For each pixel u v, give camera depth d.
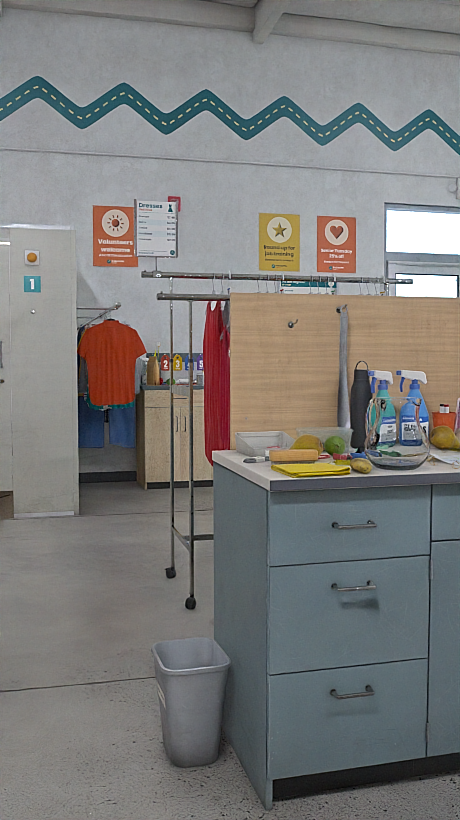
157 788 2.073
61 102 7.071
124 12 7.079
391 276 8.012
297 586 1.932
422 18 7.461
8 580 4.061
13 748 2.286
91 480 7.322
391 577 1.995
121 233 7.266
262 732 1.984
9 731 2.393
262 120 7.545
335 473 1.926
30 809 1.969
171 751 2.187
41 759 2.223
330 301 2.549
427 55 7.940
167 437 6.905
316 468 1.979
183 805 1.992
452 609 2.045
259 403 2.508
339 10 7.257
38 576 4.139
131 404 6.464
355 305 2.572
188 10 7.222
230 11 7.321
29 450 5.691
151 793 2.048
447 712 2.058
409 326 2.624
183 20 7.218
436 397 2.663
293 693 1.945
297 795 2.037
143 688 2.718
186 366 7.452
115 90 7.184
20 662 2.950
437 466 2.095
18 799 2.014
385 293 4.264
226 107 7.451
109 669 2.887
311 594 1.943
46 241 5.642
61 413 5.734
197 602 3.696
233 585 2.250
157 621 3.425
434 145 8.012
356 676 1.986
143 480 6.981
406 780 2.107
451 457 2.279
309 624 1.946
